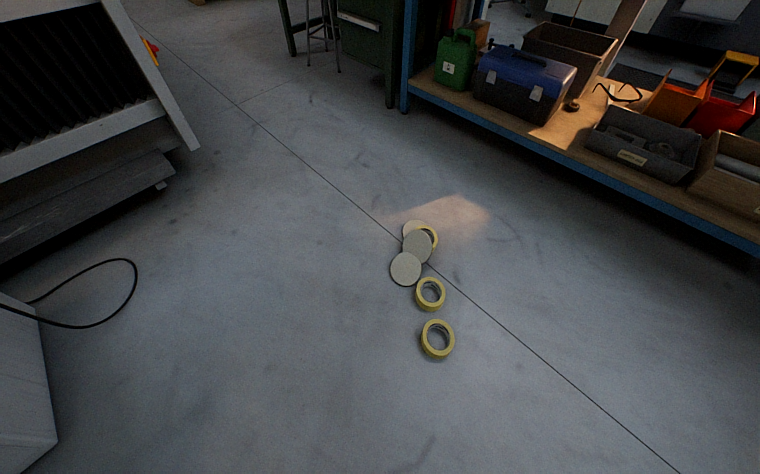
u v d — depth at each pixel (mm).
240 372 823
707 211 914
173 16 2890
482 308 934
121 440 727
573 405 763
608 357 837
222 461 699
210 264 1051
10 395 665
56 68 884
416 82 1491
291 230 1147
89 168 1129
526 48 1408
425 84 1476
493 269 1025
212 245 1105
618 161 1063
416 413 756
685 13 1788
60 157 971
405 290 977
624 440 715
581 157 1091
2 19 756
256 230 1149
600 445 710
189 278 1016
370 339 876
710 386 787
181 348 866
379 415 754
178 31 2612
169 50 2338
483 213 1192
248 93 1863
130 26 914
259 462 697
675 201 948
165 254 1081
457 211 1200
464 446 712
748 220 887
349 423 744
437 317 917
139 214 1210
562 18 2528
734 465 683
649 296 954
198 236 1133
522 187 1286
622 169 1045
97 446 720
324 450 710
